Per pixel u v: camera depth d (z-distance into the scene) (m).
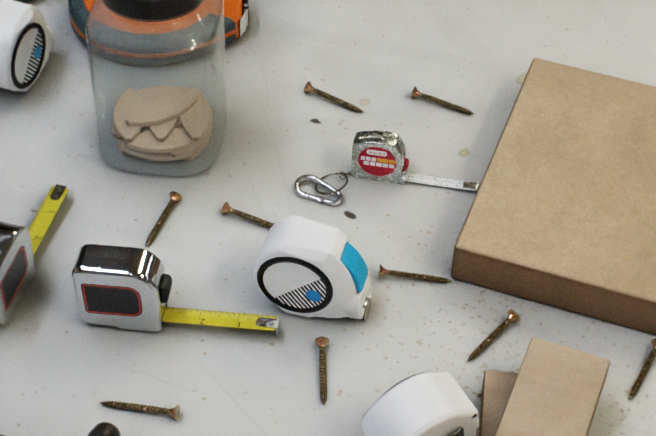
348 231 1.035
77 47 1.169
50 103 1.121
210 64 1.159
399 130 1.111
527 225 0.999
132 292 0.937
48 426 0.911
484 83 1.152
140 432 0.910
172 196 1.045
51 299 0.983
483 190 1.022
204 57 1.165
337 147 1.096
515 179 1.031
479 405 0.932
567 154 1.050
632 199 1.020
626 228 1.000
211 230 1.032
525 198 1.018
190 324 0.972
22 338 0.959
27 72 1.116
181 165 1.077
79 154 1.083
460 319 0.981
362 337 0.968
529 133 1.065
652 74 1.166
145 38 1.139
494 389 0.917
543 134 1.064
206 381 0.939
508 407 0.883
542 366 0.906
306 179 1.066
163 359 0.950
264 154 1.088
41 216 1.025
